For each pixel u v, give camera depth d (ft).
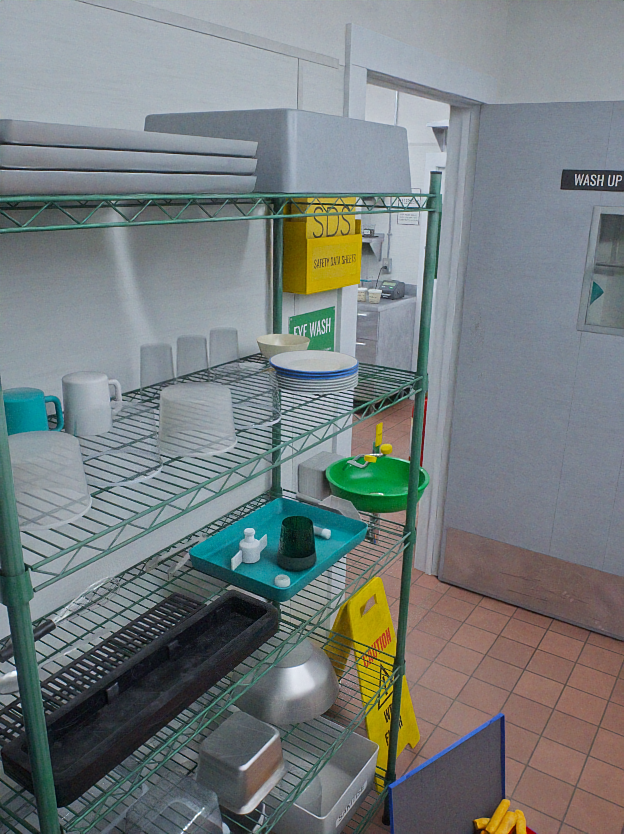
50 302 4.175
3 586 2.550
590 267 8.613
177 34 4.572
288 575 5.054
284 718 5.467
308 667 5.634
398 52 6.849
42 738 2.811
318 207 5.957
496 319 9.449
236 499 6.156
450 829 6.328
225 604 4.499
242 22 5.052
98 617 5.023
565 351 9.055
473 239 9.338
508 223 9.031
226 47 4.969
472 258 9.413
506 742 7.866
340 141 4.061
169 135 2.999
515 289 9.203
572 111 8.275
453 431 10.235
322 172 3.938
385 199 19.205
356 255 6.548
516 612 10.295
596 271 9.311
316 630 7.945
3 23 3.592
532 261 8.989
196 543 5.707
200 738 6.415
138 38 4.320
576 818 6.911
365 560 11.633
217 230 5.273
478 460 10.135
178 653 4.166
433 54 7.465
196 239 5.105
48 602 4.610
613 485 9.158
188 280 5.120
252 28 5.151
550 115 8.419
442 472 10.675
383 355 18.391
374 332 17.903
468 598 10.623
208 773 4.796
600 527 9.397
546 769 7.503
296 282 6.004
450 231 9.631
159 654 4.038
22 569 2.576
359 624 7.008
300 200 5.839
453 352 10.071
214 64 4.905
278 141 3.704
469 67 8.420
